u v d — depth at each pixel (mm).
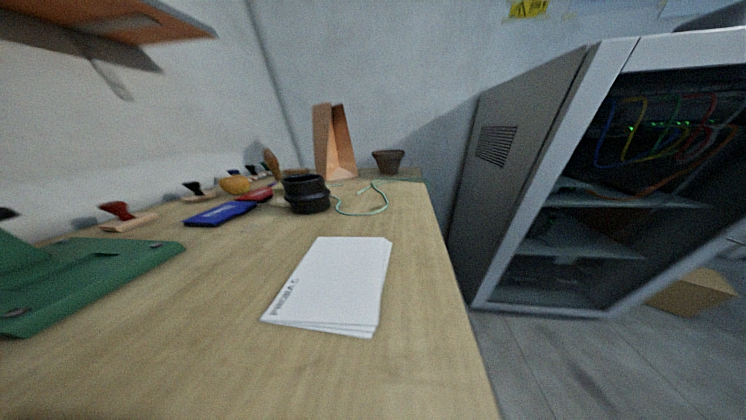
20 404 123
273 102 904
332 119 571
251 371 135
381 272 217
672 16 638
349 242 278
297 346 149
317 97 918
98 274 212
